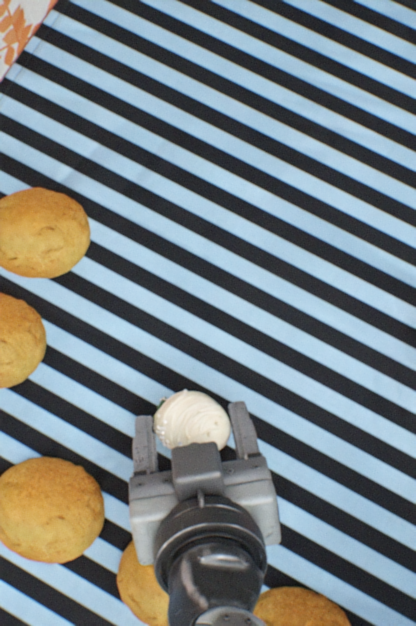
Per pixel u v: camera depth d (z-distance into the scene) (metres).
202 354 0.642
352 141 0.688
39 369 0.640
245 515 0.446
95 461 0.622
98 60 0.710
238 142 0.689
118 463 0.621
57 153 0.688
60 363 0.641
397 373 0.637
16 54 0.707
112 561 0.603
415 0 0.722
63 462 0.612
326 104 0.697
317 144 0.688
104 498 0.615
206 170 0.682
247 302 0.653
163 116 0.696
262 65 0.707
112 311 0.652
